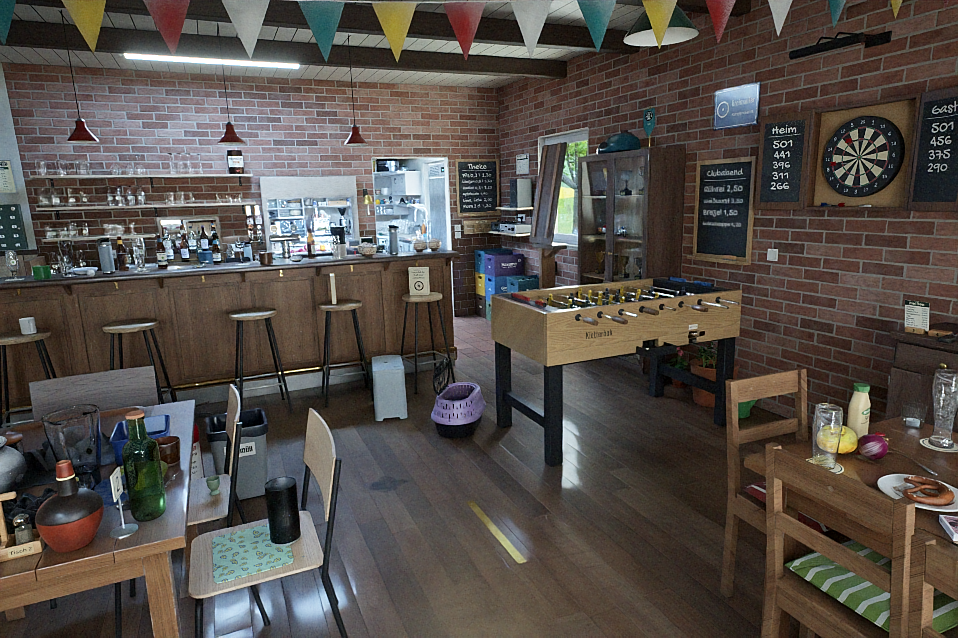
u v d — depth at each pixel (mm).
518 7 2468
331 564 2676
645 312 3563
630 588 2457
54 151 5931
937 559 1206
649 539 2794
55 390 2727
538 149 6895
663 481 3339
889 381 3089
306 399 4875
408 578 2562
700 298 3787
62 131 5928
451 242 7761
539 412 3682
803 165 3775
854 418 1970
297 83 6698
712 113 4513
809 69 3772
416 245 5320
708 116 4553
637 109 5278
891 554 1573
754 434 2320
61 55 5446
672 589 2446
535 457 3684
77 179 6045
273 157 6732
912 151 3202
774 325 4209
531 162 7085
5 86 5698
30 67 5749
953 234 3147
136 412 1606
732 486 2290
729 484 2304
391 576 2579
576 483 3344
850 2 3504
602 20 2525
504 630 2243
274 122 6673
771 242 4159
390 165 11201
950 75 3089
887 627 1543
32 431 2310
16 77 5719
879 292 3523
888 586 1448
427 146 7415
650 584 2479
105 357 4516
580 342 3475
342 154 7026
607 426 4135
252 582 1834
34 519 1611
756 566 2579
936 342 2856
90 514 1504
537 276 7178
